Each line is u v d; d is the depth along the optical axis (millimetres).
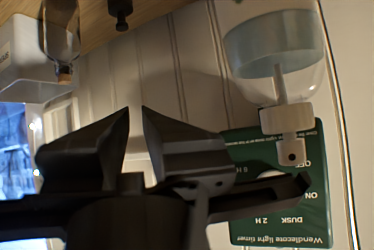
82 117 411
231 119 274
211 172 84
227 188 90
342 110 213
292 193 98
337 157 216
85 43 327
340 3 206
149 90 332
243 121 267
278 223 191
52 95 320
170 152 90
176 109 311
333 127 217
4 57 225
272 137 192
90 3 229
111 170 108
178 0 255
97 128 101
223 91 280
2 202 85
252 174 203
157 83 324
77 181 88
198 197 74
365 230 203
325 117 221
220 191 90
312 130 176
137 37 341
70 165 85
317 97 224
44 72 237
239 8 103
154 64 326
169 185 82
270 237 195
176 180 81
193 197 89
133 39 344
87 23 270
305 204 179
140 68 339
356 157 206
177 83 311
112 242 54
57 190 83
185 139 89
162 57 319
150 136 122
